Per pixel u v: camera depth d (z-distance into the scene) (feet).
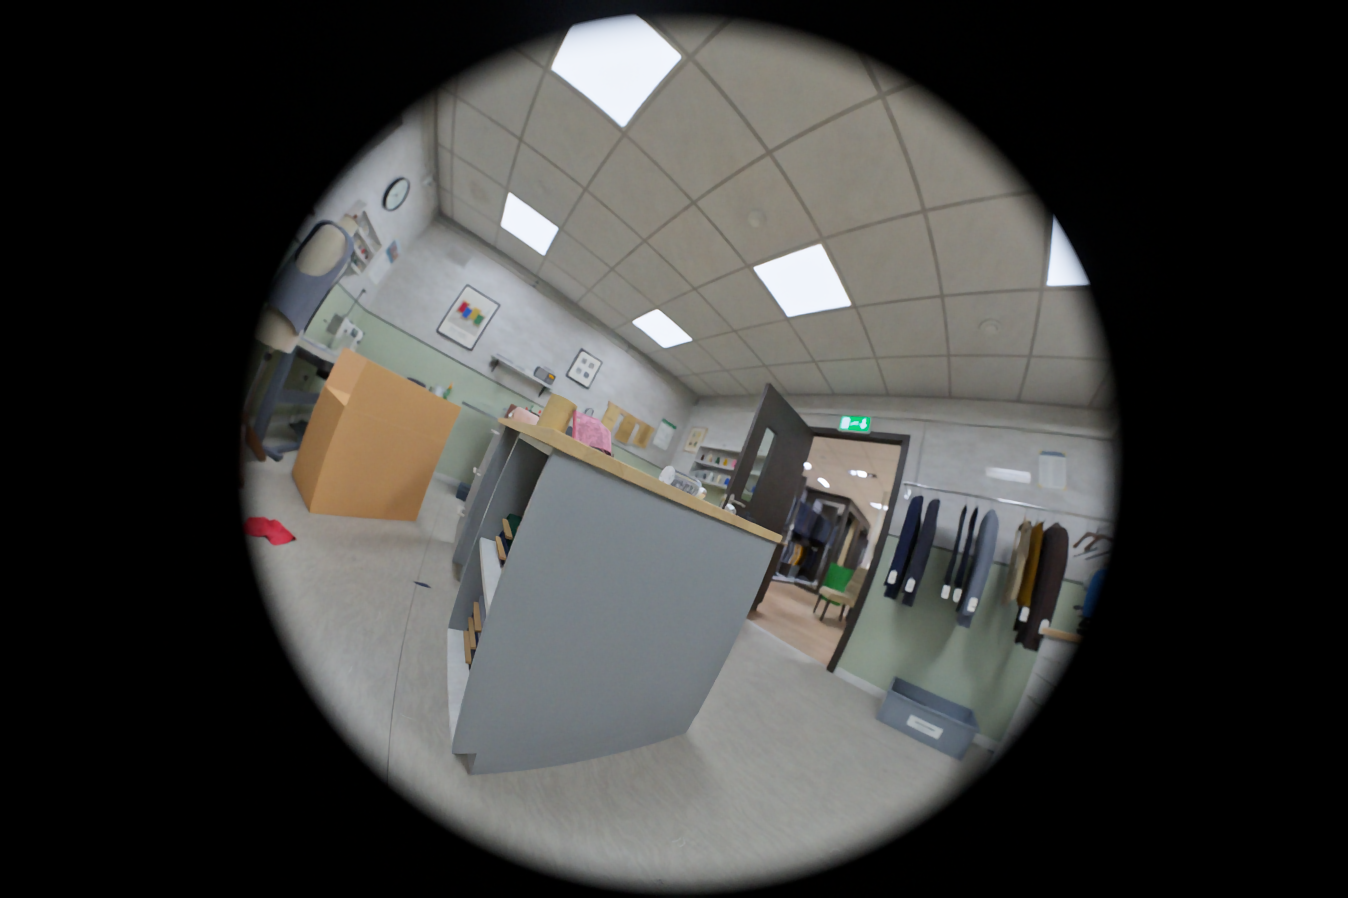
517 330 9.588
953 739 2.871
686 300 8.281
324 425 3.063
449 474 8.758
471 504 4.165
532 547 1.588
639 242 6.550
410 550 3.896
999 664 3.552
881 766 2.615
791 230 4.709
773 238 5.073
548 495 1.622
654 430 14.029
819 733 3.414
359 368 3.947
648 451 14.040
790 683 5.077
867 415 8.410
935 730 3.188
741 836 1.467
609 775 1.890
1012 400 5.207
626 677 2.155
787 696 4.493
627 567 2.035
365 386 3.269
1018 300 3.202
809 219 4.304
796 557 22.484
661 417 14.255
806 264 5.344
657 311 9.426
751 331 8.496
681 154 3.904
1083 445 3.573
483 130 3.775
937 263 3.717
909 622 5.444
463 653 2.247
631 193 5.095
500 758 1.456
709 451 13.212
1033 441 4.611
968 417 6.026
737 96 2.621
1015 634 3.581
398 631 2.255
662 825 1.475
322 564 2.196
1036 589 3.195
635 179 4.706
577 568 1.788
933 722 3.297
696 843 1.342
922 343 5.618
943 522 5.813
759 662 5.779
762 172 3.774
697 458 12.915
